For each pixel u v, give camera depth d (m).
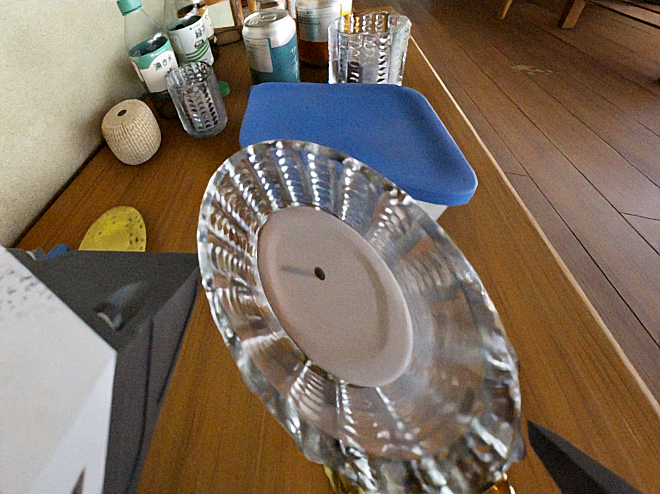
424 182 0.129
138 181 0.289
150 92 0.354
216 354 0.146
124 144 0.286
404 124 0.163
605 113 0.843
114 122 0.298
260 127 0.208
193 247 0.203
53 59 0.332
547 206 0.697
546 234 0.652
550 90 0.977
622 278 0.554
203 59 0.393
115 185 0.296
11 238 0.283
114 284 0.054
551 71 1.045
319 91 0.221
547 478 0.090
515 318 0.121
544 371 0.107
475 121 0.976
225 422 0.124
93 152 0.385
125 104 0.330
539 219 0.680
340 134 0.174
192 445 0.122
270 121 0.210
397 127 0.163
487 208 0.160
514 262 0.136
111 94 0.420
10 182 0.283
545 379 0.105
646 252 0.573
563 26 1.218
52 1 0.333
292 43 0.285
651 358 0.469
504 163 0.821
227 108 0.351
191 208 0.234
